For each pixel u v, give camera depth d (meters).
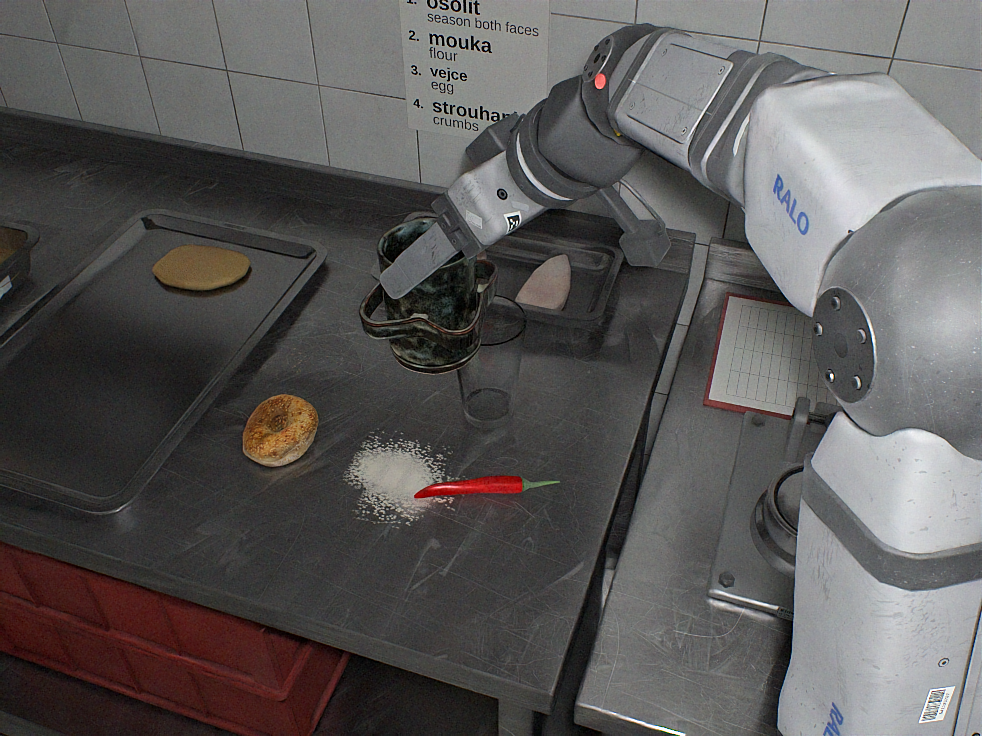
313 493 1.091
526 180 0.643
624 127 0.514
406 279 0.754
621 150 0.606
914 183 0.330
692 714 0.895
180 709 1.590
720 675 0.923
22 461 1.125
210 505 1.080
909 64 1.125
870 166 0.337
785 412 1.173
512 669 0.930
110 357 1.255
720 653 0.940
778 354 1.249
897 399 0.302
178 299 1.342
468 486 1.077
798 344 1.263
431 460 1.126
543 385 1.216
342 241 1.446
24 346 1.271
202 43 1.437
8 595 1.530
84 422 1.170
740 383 1.211
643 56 0.516
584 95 0.578
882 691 0.353
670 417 1.173
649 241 0.641
